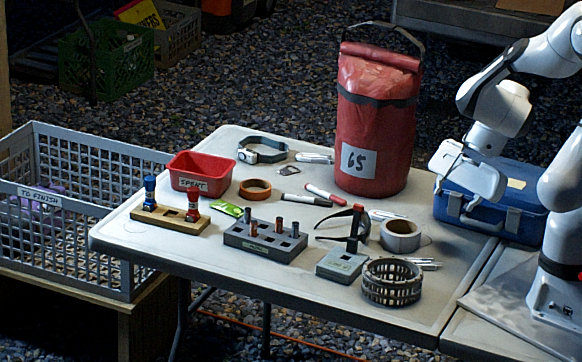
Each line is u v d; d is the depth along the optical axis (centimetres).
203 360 384.9
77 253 357.2
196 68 593.3
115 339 392.0
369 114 317.5
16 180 392.9
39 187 385.5
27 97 553.6
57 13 649.5
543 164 517.5
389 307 281.8
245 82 580.4
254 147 352.0
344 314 280.7
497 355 267.9
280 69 597.9
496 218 309.6
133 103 554.1
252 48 619.3
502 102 282.8
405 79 314.4
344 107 321.7
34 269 365.9
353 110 319.6
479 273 298.9
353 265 291.6
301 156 345.7
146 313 368.8
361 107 318.2
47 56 580.9
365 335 400.8
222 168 330.3
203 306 411.9
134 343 366.1
